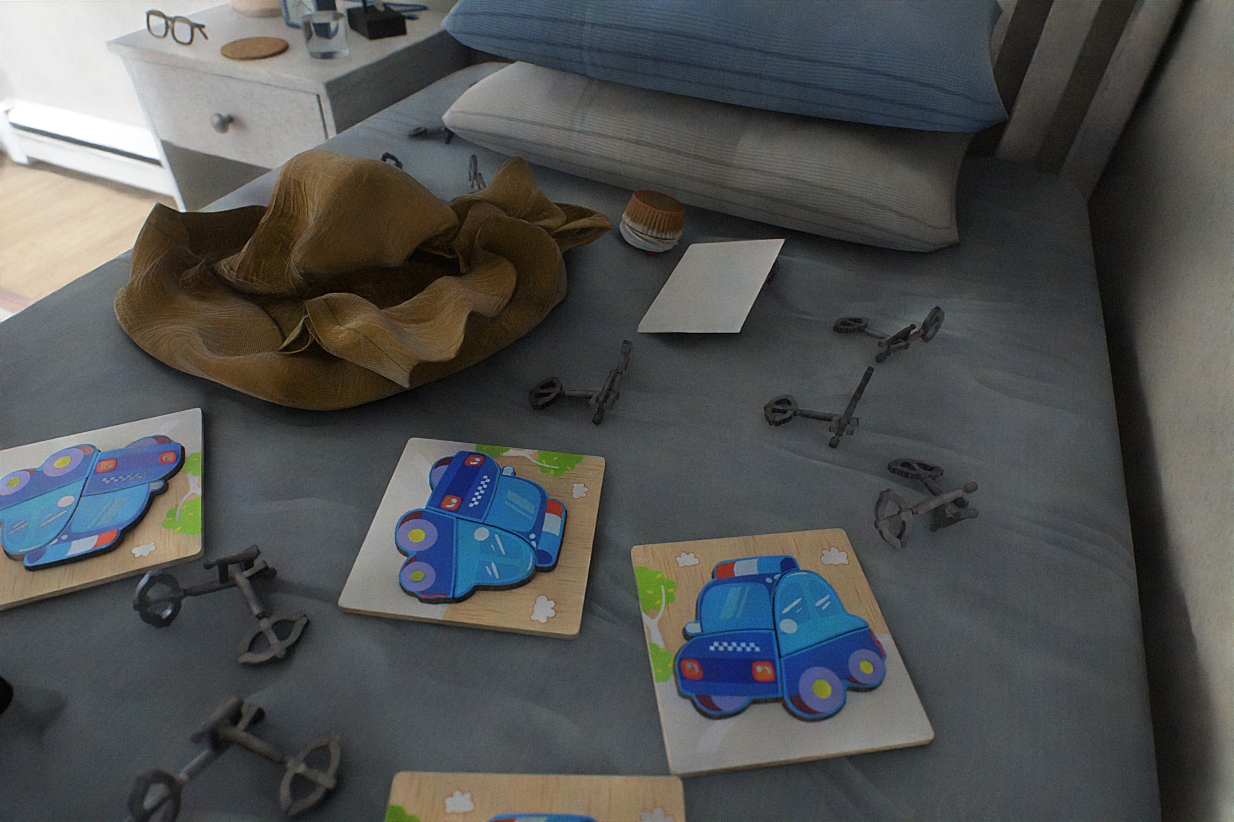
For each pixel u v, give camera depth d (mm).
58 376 595
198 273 650
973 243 824
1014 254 809
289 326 646
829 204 737
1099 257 956
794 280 748
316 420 570
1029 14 975
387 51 1118
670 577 470
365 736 392
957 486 546
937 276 767
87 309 662
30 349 617
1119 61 915
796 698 408
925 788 383
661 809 366
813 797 378
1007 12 945
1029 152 1039
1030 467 562
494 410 586
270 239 639
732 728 399
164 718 393
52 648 419
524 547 477
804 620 445
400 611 443
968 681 430
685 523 510
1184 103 804
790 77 694
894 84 665
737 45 699
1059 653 443
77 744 380
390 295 675
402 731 395
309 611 447
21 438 541
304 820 360
